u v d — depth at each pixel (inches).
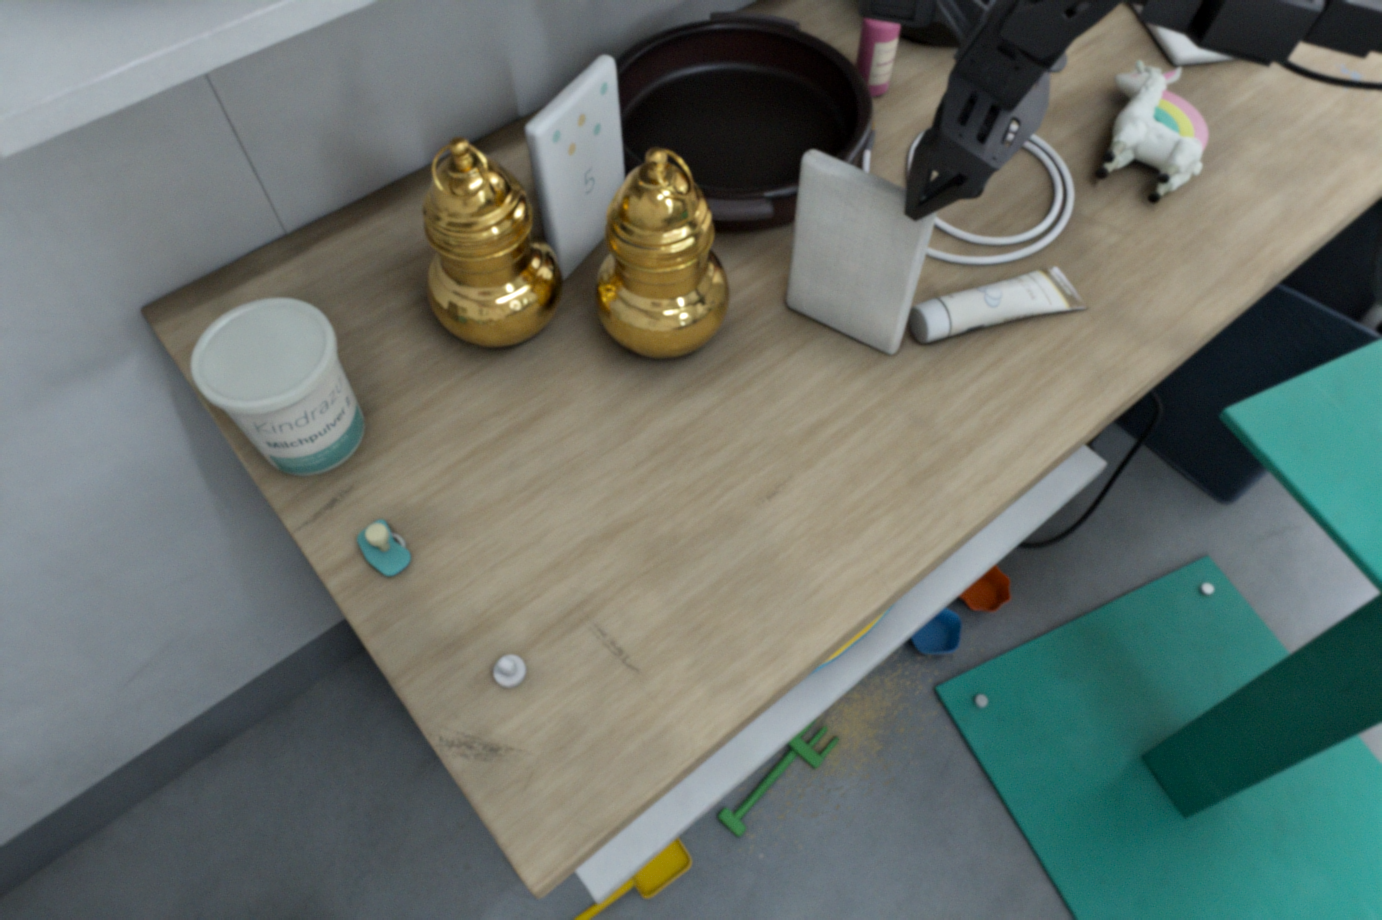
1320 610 61.51
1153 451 67.80
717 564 28.37
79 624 42.36
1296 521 64.96
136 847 53.75
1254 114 39.25
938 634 60.48
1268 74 40.63
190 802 55.05
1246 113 39.28
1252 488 66.33
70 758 48.20
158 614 45.27
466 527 29.01
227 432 30.83
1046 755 56.09
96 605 42.25
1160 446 66.89
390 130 35.70
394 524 29.06
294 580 50.38
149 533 41.43
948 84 23.01
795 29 38.52
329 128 34.00
